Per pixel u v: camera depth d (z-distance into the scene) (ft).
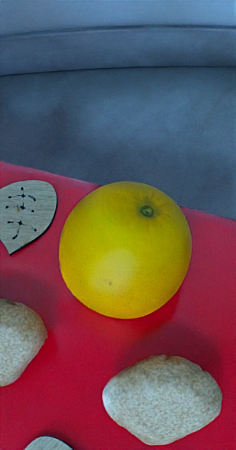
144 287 0.709
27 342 0.753
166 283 0.723
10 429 0.784
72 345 0.845
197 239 0.916
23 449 0.769
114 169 1.698
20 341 0.748
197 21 1.667
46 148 1.748
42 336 0.780
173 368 0.701
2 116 1.822
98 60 1.838
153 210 0.720
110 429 0.780
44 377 0.823
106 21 1.673
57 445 0.756
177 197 1.642
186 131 1.751
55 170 1.708
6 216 0.944
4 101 1.853
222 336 0.838
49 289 0.890
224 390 0.797
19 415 0.795
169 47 1.771
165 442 0.707
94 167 1.705
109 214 0.705
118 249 0.689
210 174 1.673
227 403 0.787
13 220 0.940
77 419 0.789
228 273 0.885
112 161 1.712
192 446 0.759
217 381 0.805
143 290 0.711
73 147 1.744
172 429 0.695
